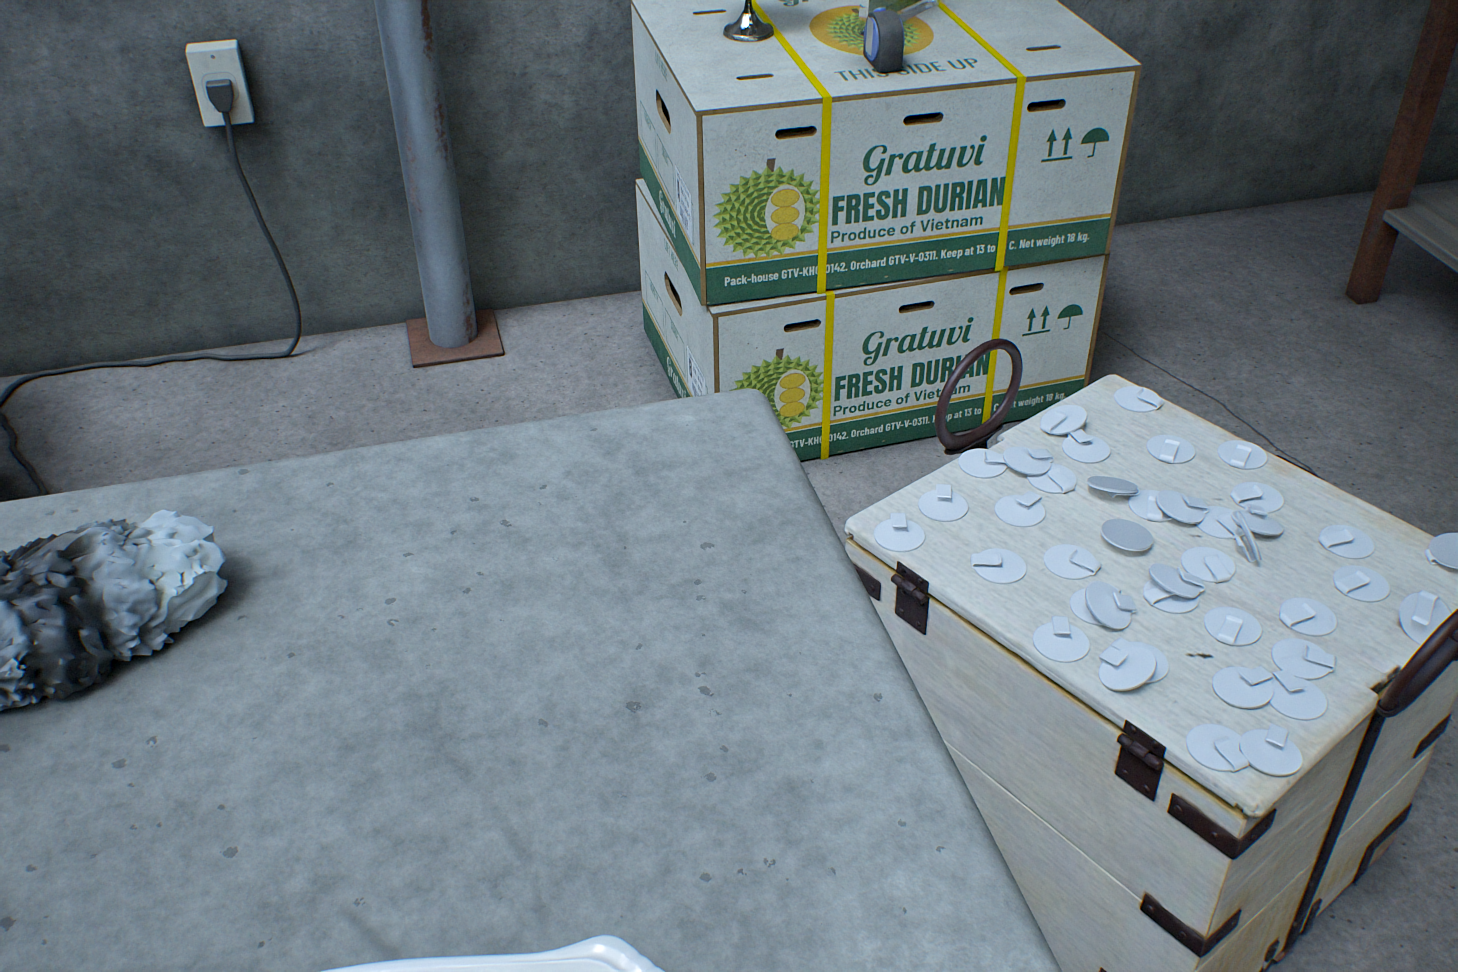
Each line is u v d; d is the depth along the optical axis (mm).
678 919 514
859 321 1934
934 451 2075
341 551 685
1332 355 2280
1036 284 2008
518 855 538
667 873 530
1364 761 1206
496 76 2179
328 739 586
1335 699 1135
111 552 610
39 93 2020
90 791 565
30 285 2182
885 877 528
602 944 448
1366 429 2111
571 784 566
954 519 1322
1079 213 1921
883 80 1771
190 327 2293
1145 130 2548
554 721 593
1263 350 2294
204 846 542
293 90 2111
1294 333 2336
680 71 1801
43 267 2171
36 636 590
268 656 626
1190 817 1109
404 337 2349
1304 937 1402
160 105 2074
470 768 573
